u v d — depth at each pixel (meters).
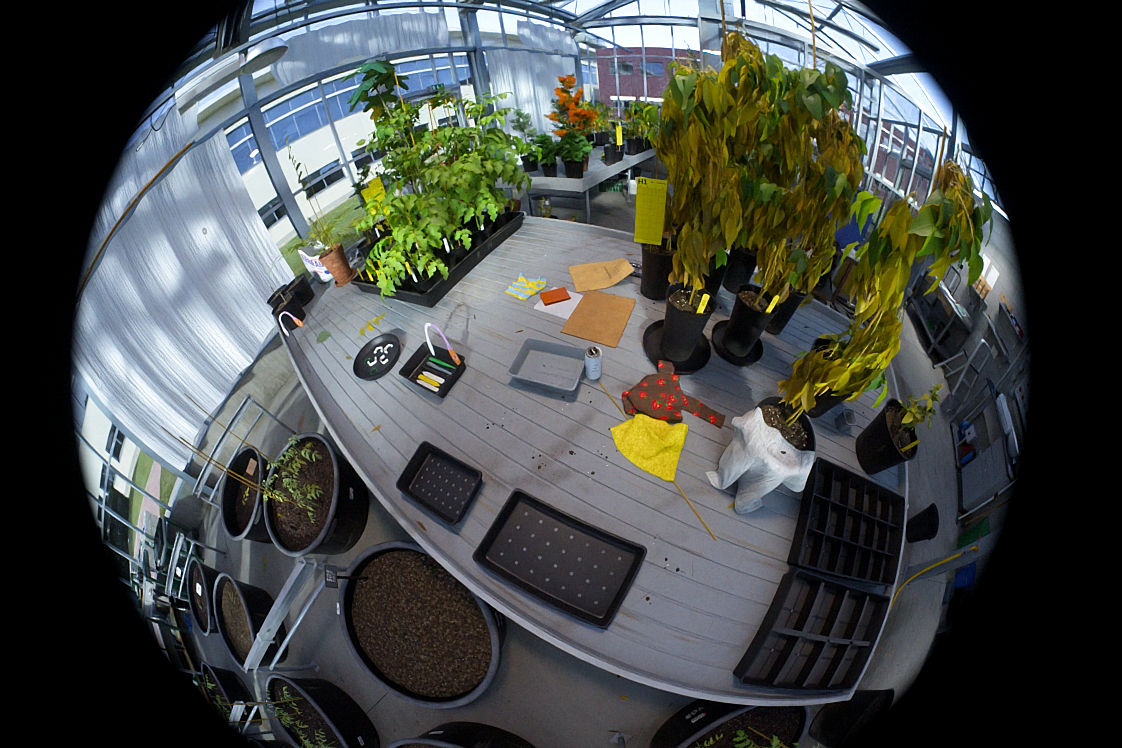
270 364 1.982
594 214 3.420
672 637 0.412
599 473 0.708
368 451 0.810
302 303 1.560
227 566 0.869
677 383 0.838
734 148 0.527
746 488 0.548
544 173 2.362
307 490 1.136
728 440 0.704
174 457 0.796
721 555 0.517
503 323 1.105
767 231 0.536
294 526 0.994
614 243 1.416
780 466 0.453
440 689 0.549
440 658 0.658
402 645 0.677
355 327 1.264
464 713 0.602
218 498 1.303
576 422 0.813
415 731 0.447
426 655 0.658
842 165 0.330
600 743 0.449
